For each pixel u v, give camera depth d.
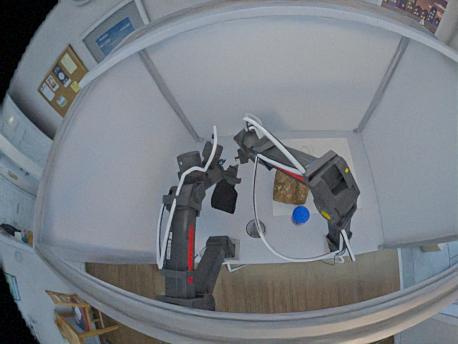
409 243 0.473
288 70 0.526
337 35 0.387
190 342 0.060
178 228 0.325
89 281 0.068
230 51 0.435
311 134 0.854
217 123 0.765
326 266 1.365
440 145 0.342
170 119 0.595
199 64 0.460
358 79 0.549
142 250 0.405
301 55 0.468
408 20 0.263
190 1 0.368
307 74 0.543
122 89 0.313
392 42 0.370
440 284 0.065
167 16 0.256
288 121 0.793
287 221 0.716
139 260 0.367
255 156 0.478
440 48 0.161
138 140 0.418
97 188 0.264
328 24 0.354
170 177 0.608
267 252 0.676
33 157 0.495
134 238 0.380
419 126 0.418
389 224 0.635
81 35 0.209
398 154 0.555
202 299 0.294
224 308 1.253
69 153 0.177
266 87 0.596
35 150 0.450
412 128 0.454
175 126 0.638
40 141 0.427
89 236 0.223
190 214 0.353
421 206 0.443
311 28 0.372
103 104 0.257
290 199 0.685
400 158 0.545
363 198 0.739
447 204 0.330
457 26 0.291
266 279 1.343
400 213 0.560
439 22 0.341
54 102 0.396
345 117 0.767
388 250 1.377
